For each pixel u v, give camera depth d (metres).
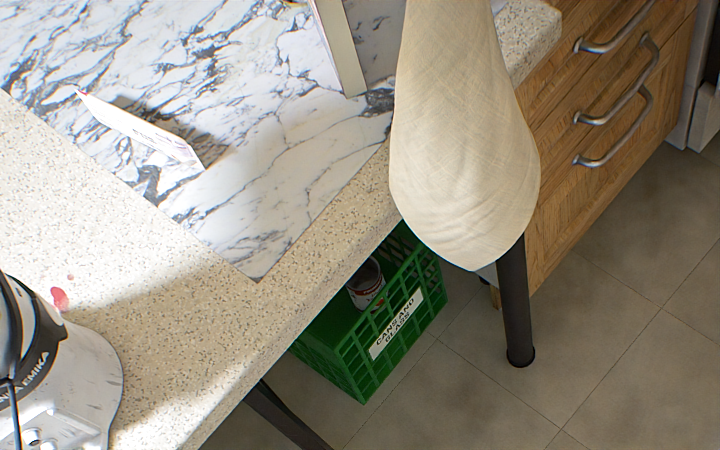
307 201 1.033
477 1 0.713
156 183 1.066
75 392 0.932
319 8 0.941
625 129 1.711
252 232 1.031
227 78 1.093
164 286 1.028
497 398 1.913
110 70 1.119
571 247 1.862
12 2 1.166
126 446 0.979
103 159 1.084
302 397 1.973
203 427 0.987
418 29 0.709
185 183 1.061
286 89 1.078
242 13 1.116
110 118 1.059
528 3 1.067
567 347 1.923
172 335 1.009
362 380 1.956
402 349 1.964
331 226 1.021
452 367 1.946
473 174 0.840
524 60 1.054
